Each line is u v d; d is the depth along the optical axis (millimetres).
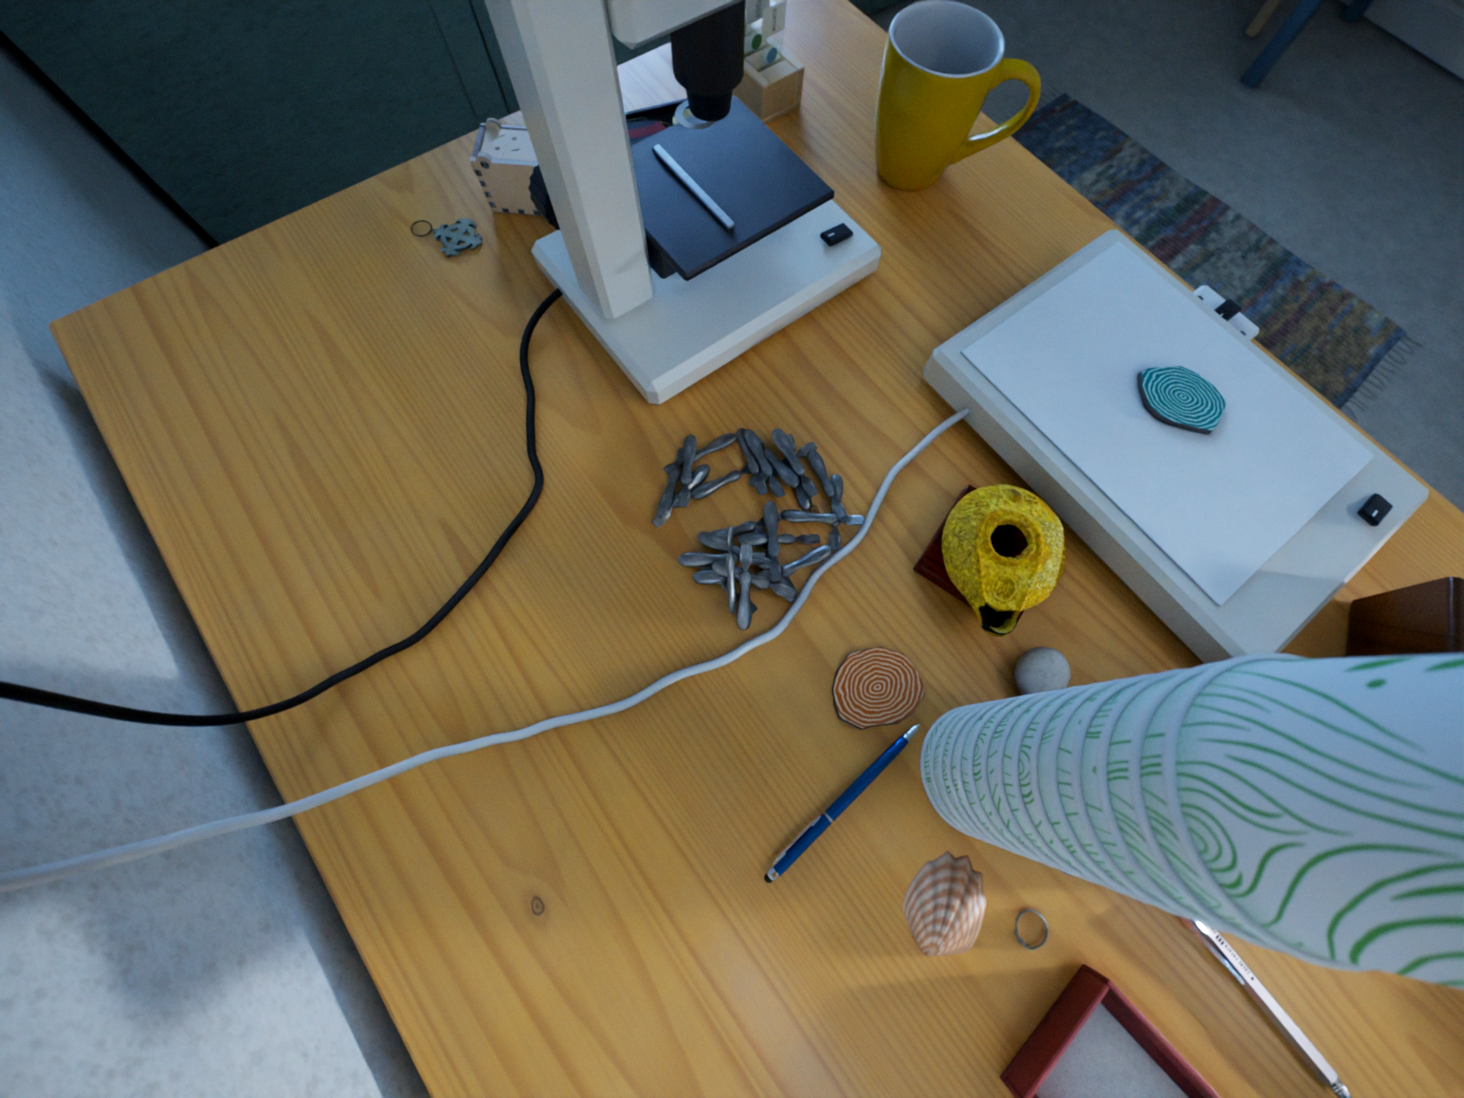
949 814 347
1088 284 458
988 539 380
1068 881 358
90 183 806
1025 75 448
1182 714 167
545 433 441
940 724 379
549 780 364
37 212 613
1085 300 453
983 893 354
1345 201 1621
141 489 413
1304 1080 330
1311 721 133
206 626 385
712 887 349
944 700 390
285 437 431
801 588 410
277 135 1079
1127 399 425
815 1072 322
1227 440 418
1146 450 412
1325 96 1760
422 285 480
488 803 358
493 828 354
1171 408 418
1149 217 1563
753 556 404
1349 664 141
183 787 327
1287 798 132
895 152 498
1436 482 1341
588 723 375
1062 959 344
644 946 337
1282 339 1450
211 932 289
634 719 377
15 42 820
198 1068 247
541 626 394
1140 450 412
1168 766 163
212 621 386
